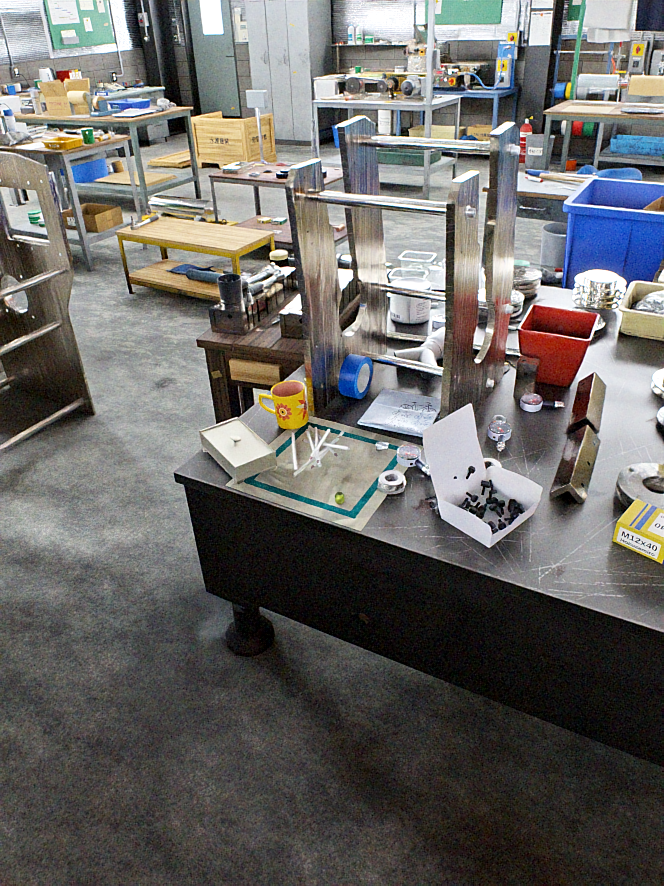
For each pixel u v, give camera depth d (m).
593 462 1.515
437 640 1.441
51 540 2.322
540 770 1.557
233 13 8.829
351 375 1.759
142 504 2.474
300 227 1.475
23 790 1.562
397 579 1.402
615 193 3.193
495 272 1.580
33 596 2.099
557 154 7.520
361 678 1.798
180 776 1.582
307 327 1.619
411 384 1.886
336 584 1.511
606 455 1.561
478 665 1.418
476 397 1.712
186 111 5.985
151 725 1.701
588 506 1.409
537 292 2.394
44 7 8.048
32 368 3.114
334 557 1.466
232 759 1.615
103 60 8.970
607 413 1.716
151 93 8.969
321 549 1.473
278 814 1.497
